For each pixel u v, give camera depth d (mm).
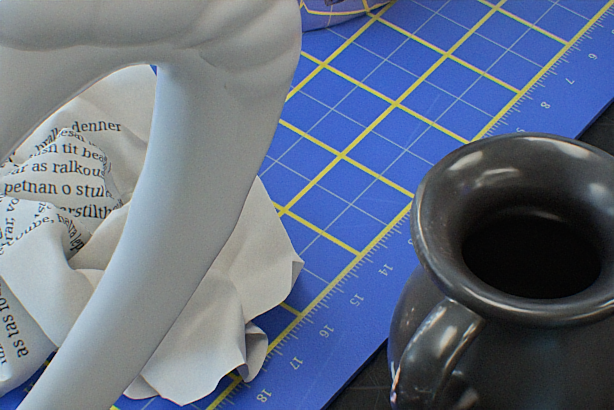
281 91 272
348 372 451
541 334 389
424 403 374
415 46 529
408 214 486
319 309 464
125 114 508
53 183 452
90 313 305
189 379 440
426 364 372
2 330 434
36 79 251
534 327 373
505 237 434
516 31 534
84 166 456
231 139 274
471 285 377
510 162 404
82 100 488
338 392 448
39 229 425
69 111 485
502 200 407
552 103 514
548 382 394
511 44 530
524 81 520
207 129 272
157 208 286
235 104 269
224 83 265
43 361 441
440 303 378
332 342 457
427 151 501
